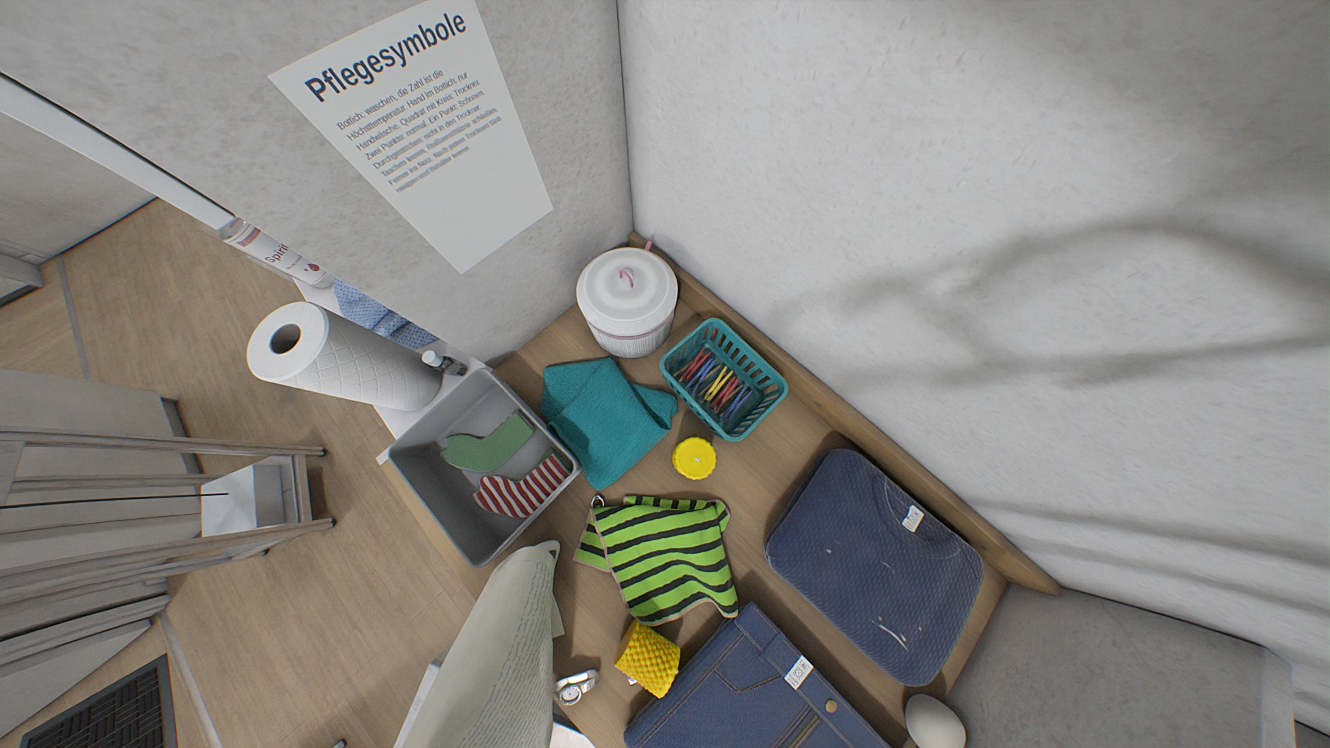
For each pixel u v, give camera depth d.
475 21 0.206
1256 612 0.210
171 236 1.729
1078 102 0.129
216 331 1.504
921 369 0.315
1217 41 0.096
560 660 0.396
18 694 0.851
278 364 0.332
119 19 0.113
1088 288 0.172
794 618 0.416
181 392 1.385
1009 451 0.298
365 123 0.202
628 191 0.472
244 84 0.150
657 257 0.463
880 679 0.387
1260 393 0.140
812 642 0.405
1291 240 0.110
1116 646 0.283
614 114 0.353
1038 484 0.295
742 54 0.228
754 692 0.354
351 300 0.609
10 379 0.916
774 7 0.192
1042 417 0.248
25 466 0.815
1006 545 0.384
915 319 0.281
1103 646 0.291
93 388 1.085
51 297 1.566
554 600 0.420
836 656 0.399
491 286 0.402
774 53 0.212
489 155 0.283
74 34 0.109
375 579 1.144
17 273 1.537
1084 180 0.145
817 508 0.421
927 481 0.415
